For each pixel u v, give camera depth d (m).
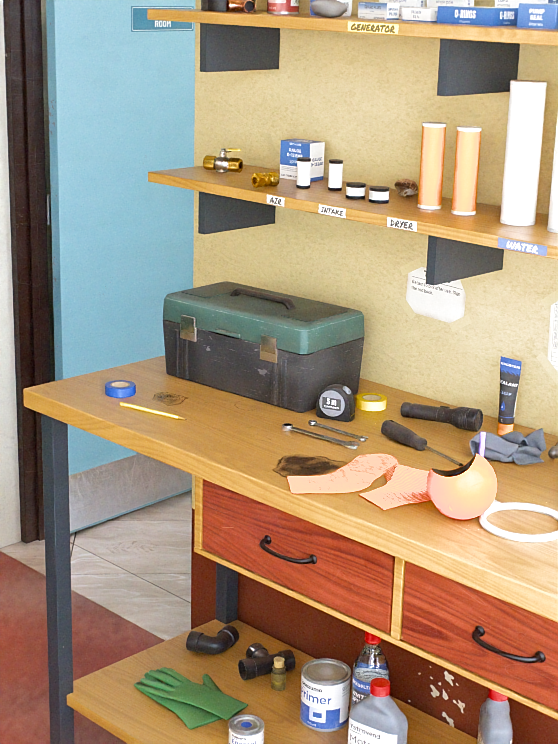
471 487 2.058
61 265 3.932
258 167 2.943
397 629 2.139
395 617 2.137
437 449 2.436
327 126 2.797
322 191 2.637
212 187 2.703
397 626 2.137
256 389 2.676
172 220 4.233
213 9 2.694
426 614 2.087
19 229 3.849
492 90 2.393
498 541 2.043
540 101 2.264
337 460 2.367
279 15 2.522
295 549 2.275
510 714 2.751
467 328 2.637
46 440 2.753
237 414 2.600
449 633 2.061
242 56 2.773
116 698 2.919
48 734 3.106
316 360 2.604
